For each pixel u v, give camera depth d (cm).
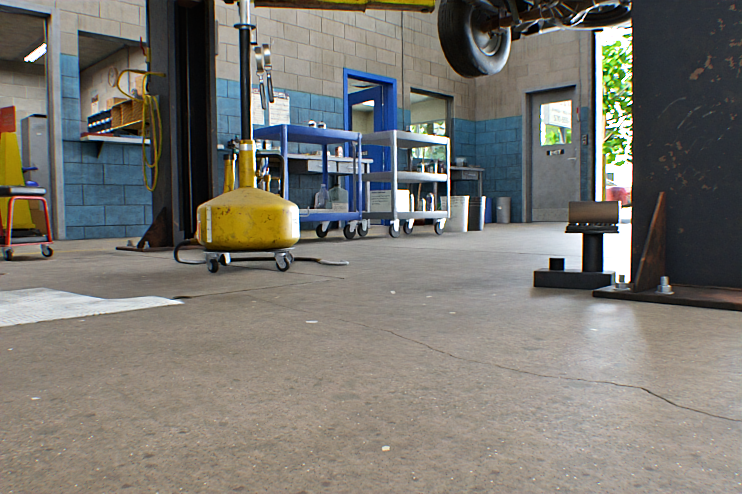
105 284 195.1
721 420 63.3
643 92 161.4
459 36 465.8
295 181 731.2
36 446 58.6
